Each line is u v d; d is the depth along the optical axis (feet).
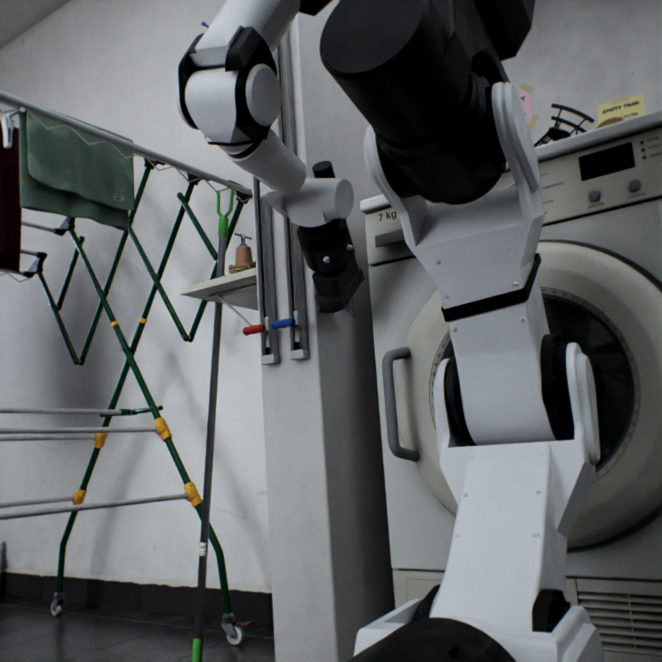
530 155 2.619
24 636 7.135
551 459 2.745
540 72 5.943
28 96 10.716
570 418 2.830
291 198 3.738
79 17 10.126
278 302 4.394
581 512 3.378
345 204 3.698
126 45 9.395
